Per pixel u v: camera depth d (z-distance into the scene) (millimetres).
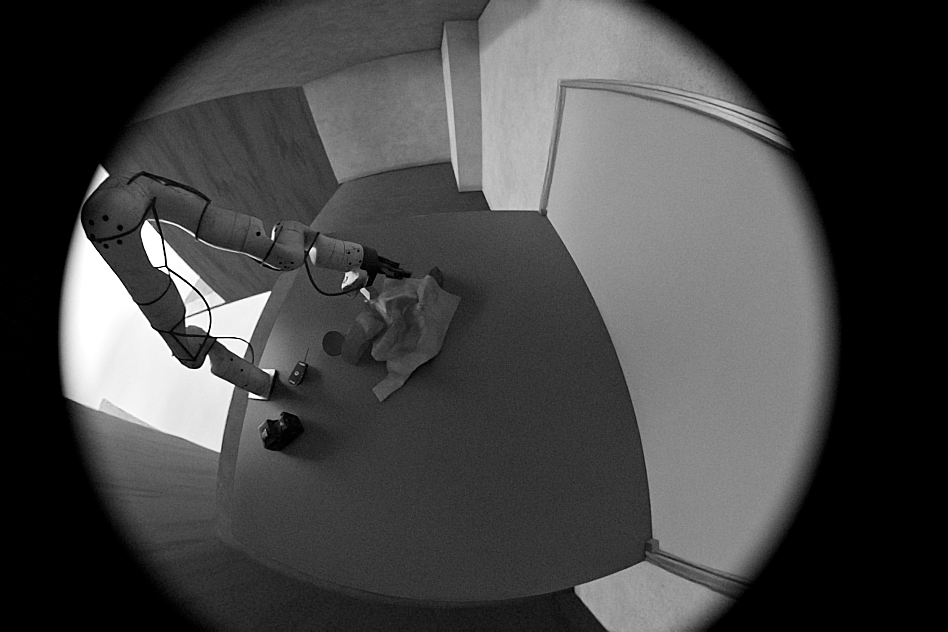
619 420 470
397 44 1447
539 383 552
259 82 1070
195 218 173
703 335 262
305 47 804
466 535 379
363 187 3734
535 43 505
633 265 456
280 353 672
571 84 387
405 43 1459
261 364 655
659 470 343
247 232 251
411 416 537
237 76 677
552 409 513
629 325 503
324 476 461
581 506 379
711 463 205
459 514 407
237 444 1327
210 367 411
